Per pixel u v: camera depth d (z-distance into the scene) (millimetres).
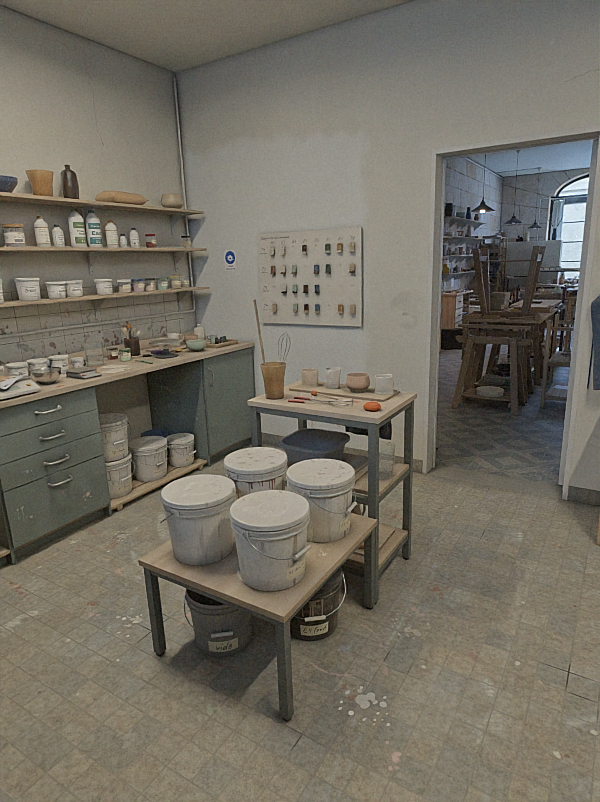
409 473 2475
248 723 1704
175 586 2448
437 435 4052
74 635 2142
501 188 13464
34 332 3208
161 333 4119
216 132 3888
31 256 3169
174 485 1945
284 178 3678
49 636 2141
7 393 2534
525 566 2513
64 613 2282
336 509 1952
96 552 2766
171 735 1669
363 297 3572
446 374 6723
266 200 3798
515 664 1913
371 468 2110
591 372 2941
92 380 2913
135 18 3075
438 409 5176
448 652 1982
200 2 2914
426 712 1723
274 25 3225
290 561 1686
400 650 2000
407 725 1677
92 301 3558
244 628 2008
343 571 2522
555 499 3191
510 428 4533
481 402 5374
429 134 3100
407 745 1608
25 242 3129
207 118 3901
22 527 2670
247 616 2011
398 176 3254
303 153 3557
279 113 3582
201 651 2022
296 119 3526
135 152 3731
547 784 1475
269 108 3613
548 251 11802
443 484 3455
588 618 2141
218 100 3814
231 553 1933
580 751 1570
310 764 1557
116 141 3588
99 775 1545
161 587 2444
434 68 3002
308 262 3702
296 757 1581
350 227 3502
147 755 1604
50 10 2947
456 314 8775
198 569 1838
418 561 2585
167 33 3286
